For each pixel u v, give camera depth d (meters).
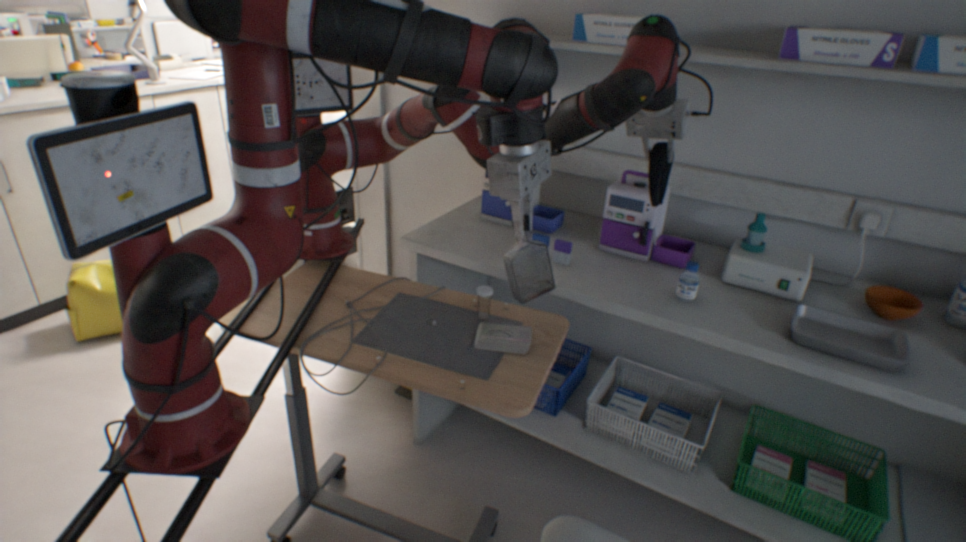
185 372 0.877
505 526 1.861
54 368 2.508
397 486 1.992
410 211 2.418
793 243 1.663
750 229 1.503
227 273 0.824
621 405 1.880
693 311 1.401
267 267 0.898
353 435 2.207
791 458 1.720
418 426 2.123
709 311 1.403
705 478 1.663
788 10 1.463
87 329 2.671
